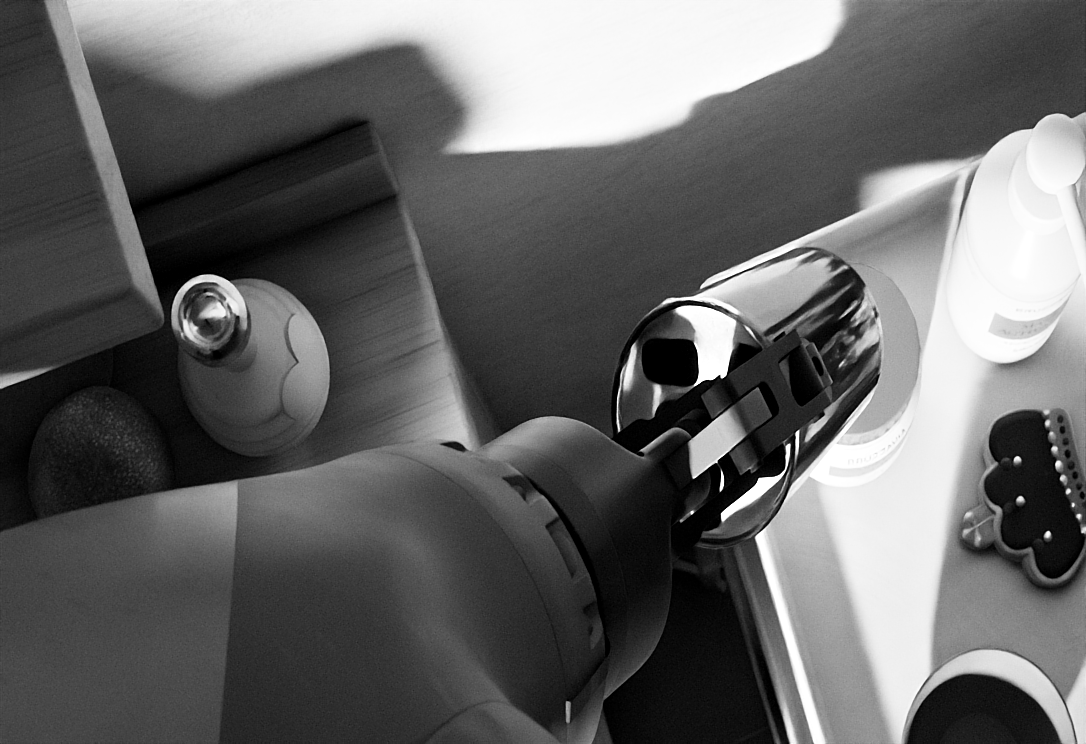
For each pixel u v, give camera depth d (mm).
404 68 937
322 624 427
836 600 1098
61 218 484
